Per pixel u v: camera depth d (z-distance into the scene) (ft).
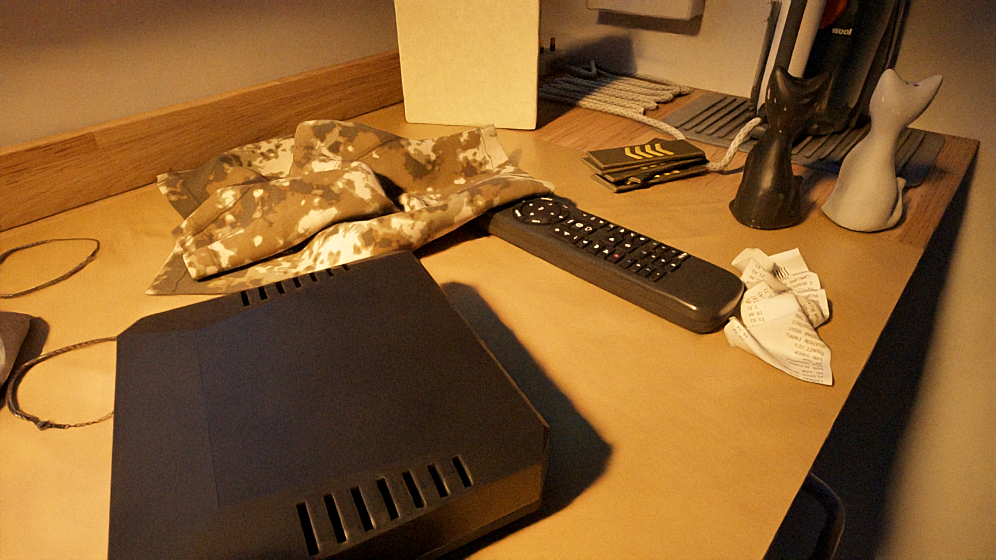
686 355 1.063
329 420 0.741
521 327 1.143
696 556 0.747
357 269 1.034
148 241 1.468
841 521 1.192
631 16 2.511
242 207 1.394
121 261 1.390
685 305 1.078
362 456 0.692
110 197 1.699
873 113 1.315
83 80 1.600
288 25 1.975
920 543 2.656
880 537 2.785
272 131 2.005
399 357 0.837
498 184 1.383
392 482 0.664
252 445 0.710
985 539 2.445
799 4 1.571
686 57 2.426
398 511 0.640
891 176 1.341
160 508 0.649
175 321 0.932
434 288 0.979
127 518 0.644
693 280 1.123
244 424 0.739
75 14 1.533
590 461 0.874
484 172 1.710
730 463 0.864
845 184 1.399
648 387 0.998
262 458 0.694
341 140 1.586
